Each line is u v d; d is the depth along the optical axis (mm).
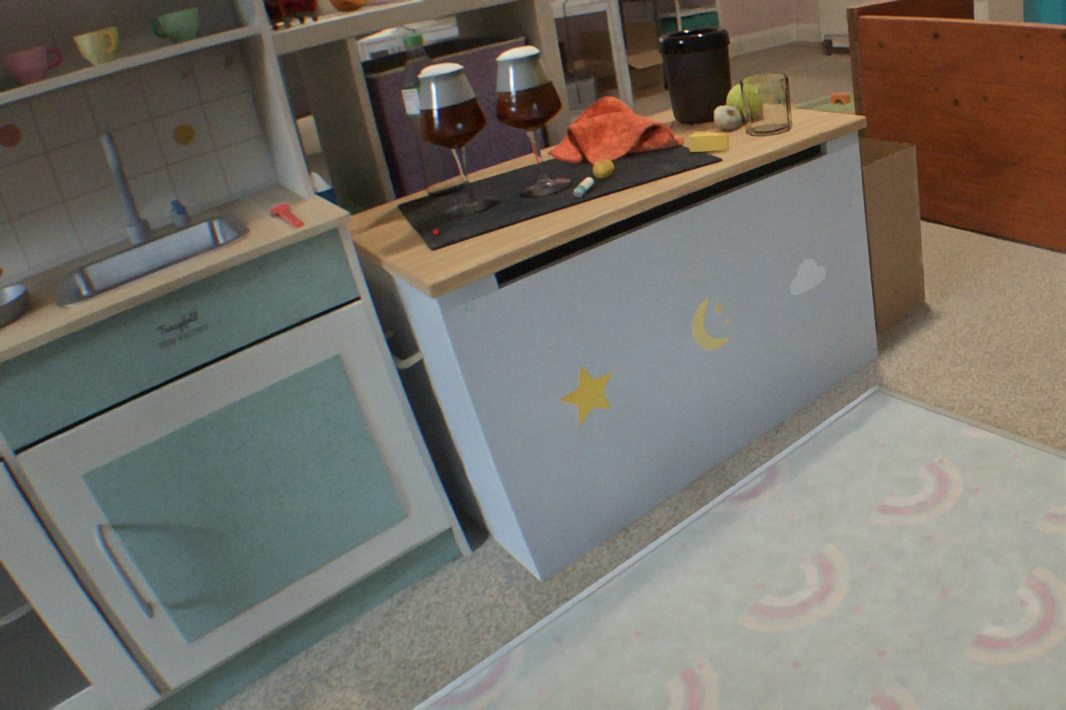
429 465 1041
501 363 960
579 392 1067
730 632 983
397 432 981
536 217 1028
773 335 1362
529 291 975
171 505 742
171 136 902
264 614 850
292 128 912
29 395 612
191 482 760
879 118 2231
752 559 1105
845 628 988
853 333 1536
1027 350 1610
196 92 918
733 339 1288
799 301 1396
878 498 1218
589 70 3815
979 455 1303
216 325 776
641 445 1175
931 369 1562
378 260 950
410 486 1008
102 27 794
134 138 860
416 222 1039
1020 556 1092
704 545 1132
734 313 1278
